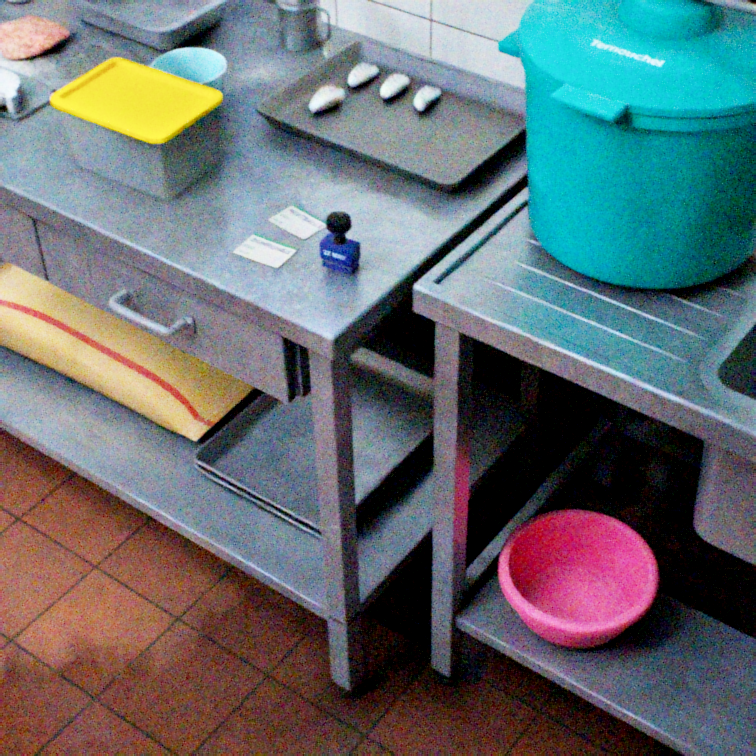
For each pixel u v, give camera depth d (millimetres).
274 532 2192
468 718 2156
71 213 1828
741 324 1604
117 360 2346
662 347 1577
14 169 1912
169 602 2343
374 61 2115
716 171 1505
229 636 2286
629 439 2496
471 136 1953
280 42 2164
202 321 1794
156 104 1831
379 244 1762
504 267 1698
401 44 2294
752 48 1488
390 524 2201
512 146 1932
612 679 1992
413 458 2265
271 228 1793
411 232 1780
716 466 1602
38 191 1869
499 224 1758
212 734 2143
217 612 2325
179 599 2348
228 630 2296
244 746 2125
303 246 1762
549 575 2132
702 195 1527
